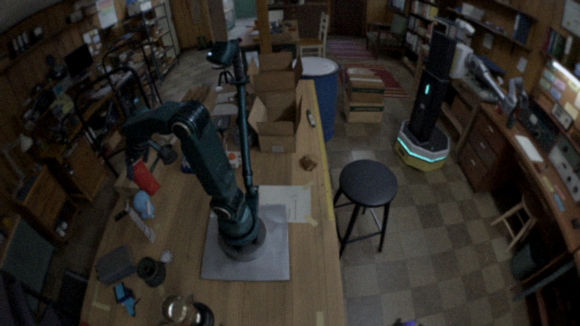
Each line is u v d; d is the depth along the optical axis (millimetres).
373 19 4820
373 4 4516
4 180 982
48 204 1338
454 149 2237
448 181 1936
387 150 2258
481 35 1873
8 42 699
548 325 616
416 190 1896
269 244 681
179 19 4673
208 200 815
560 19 616
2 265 654
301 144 996
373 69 3657
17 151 1183
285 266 631
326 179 858
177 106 376
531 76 1267
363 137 2406
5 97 895
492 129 1469
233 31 6235
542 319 681
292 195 816
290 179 866
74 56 1576
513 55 1445
